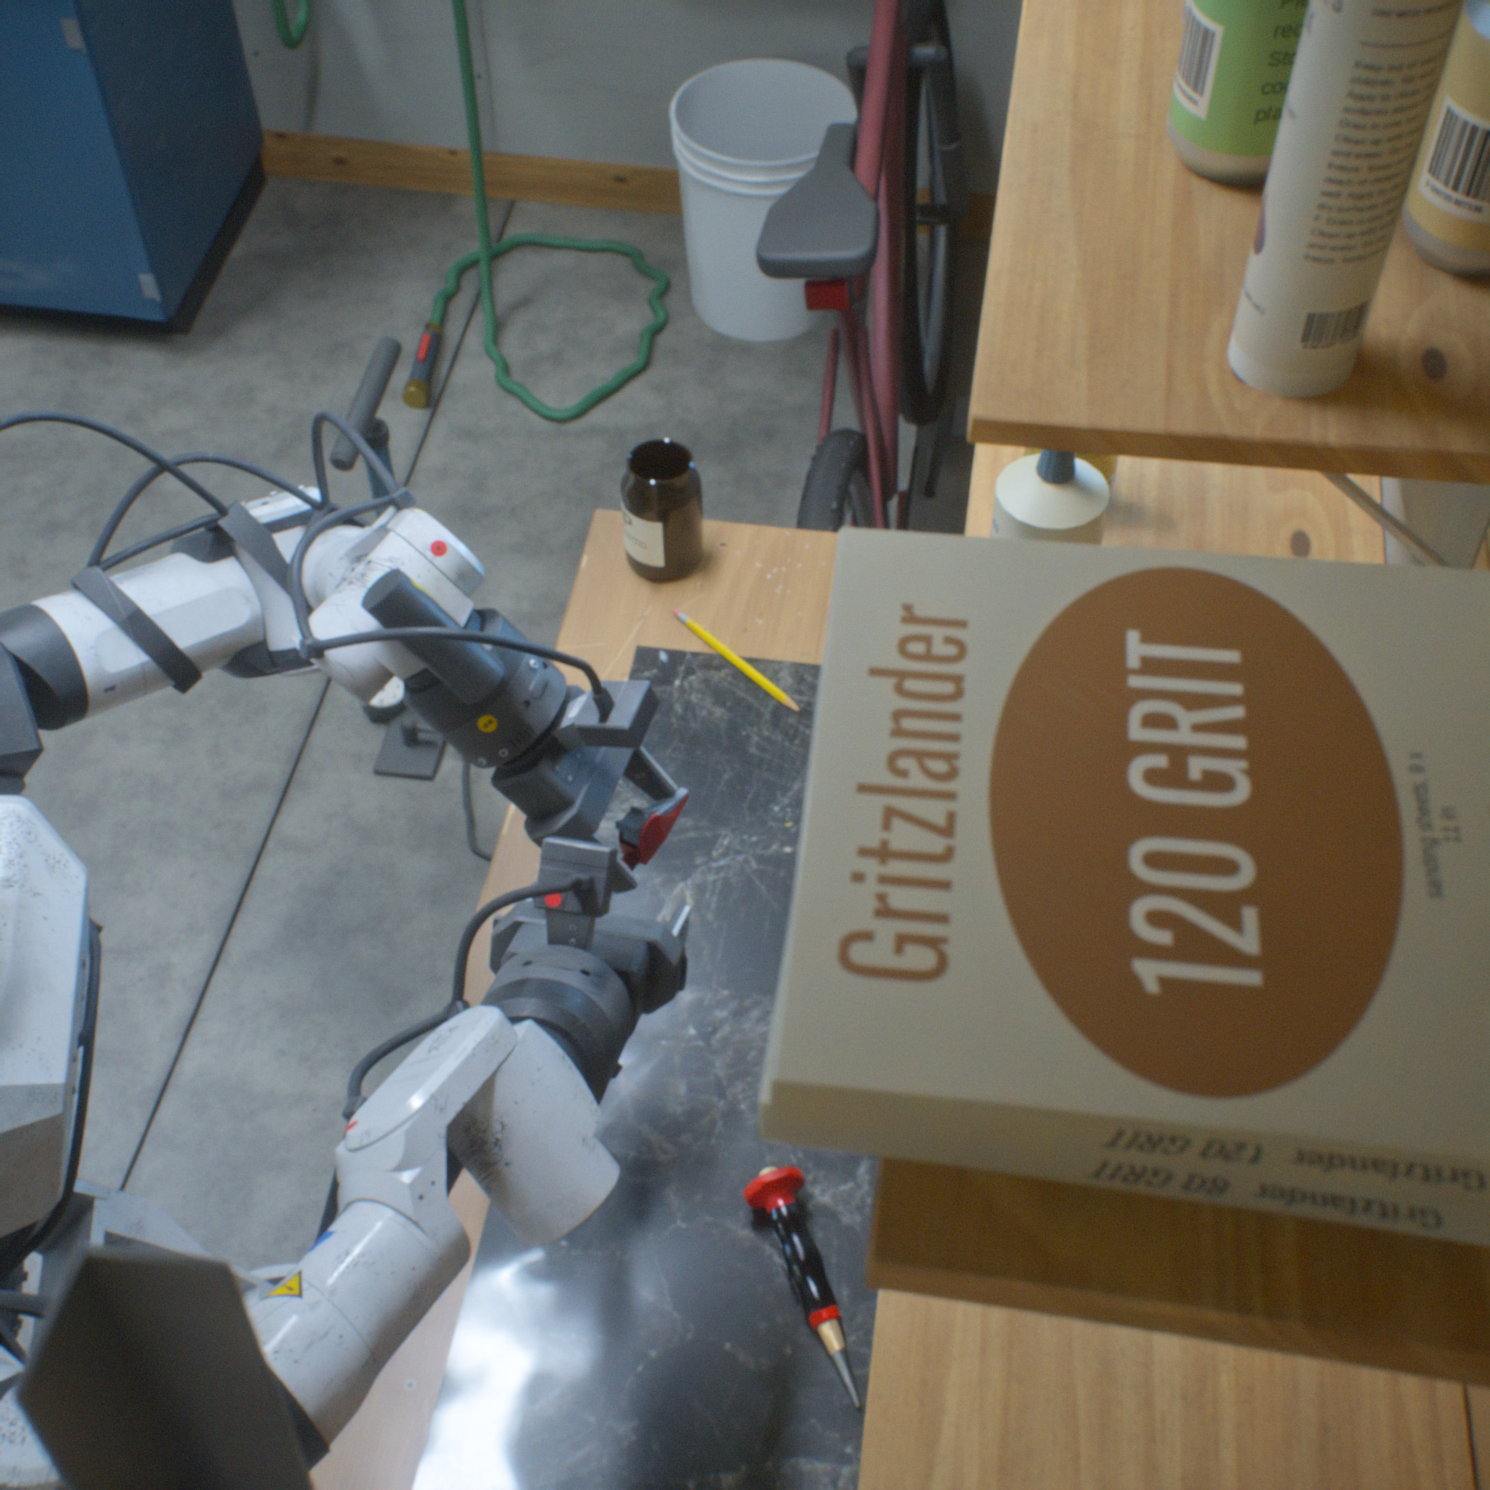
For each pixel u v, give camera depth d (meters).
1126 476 1.348
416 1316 1.019
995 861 0.627
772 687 1.839
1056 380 0.850
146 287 3.478
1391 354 0.858
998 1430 0.926
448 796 2.935
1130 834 0.634
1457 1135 0.565
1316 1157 0.571
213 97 3.635
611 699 1.336
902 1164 0.608
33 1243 1.368
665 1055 1.591
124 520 3.322
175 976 2.733
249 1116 2.592
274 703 3.057
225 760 2.983
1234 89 0.899
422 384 3.492
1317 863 0.627
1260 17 0.873
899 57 2.852
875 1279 0.593
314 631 1.303
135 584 1.486
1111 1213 0.598
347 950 2.758
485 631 1.337
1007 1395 0.936
